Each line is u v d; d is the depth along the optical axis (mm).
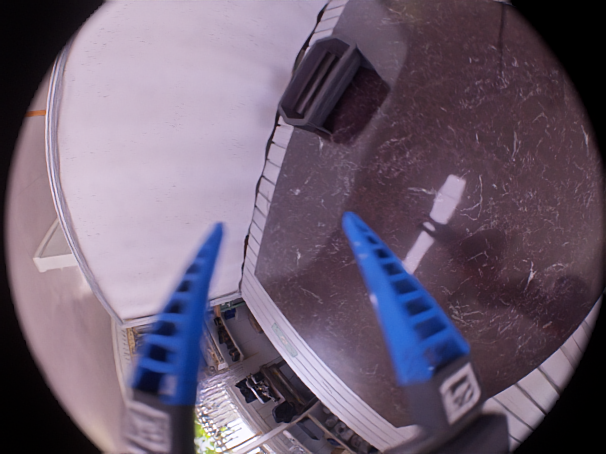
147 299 456
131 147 239
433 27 114
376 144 266
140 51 114
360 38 223
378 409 285
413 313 59
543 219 84
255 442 892
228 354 1985
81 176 155
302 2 221
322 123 320
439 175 201
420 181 224
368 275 75
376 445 271
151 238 380
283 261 496
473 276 173
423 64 164
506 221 132
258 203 566
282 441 1051
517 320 105
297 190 421
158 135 275
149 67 155
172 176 350
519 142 96
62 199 121
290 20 253
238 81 312
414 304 58
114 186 243
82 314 660
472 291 172
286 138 432
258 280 632
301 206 417
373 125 262
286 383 1532
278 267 519
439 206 208
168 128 282
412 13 122
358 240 86
